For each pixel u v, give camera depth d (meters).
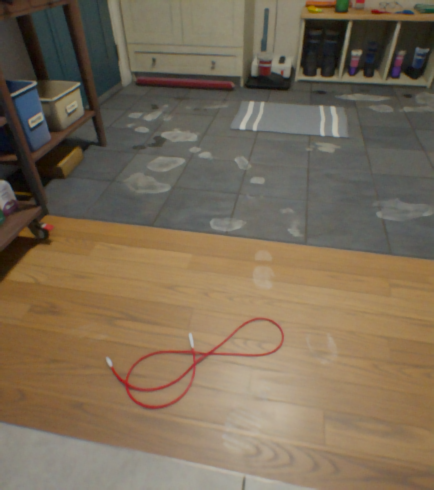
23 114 1.414
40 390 0.915
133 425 0.847
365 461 0.785
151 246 1.346
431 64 2.704
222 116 2.351
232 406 0.880
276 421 0.851
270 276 1.221
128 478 0.763
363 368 0.955
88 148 1.995
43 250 1.333
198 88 2.787
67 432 0.835
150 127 2.214
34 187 1.248
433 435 0.825
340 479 0.758
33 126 1.479
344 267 1.252
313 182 1.695
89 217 1.492
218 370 0.954
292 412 0.867
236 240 1.370
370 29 2.881
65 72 2.108
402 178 1.718
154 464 0.783
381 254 1.302
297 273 1.231
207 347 1.009
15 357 0.988
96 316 1.095
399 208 1.525
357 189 1.646
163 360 0.978
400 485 0.749
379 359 0.976
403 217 1.475
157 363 0.971
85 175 1.762
